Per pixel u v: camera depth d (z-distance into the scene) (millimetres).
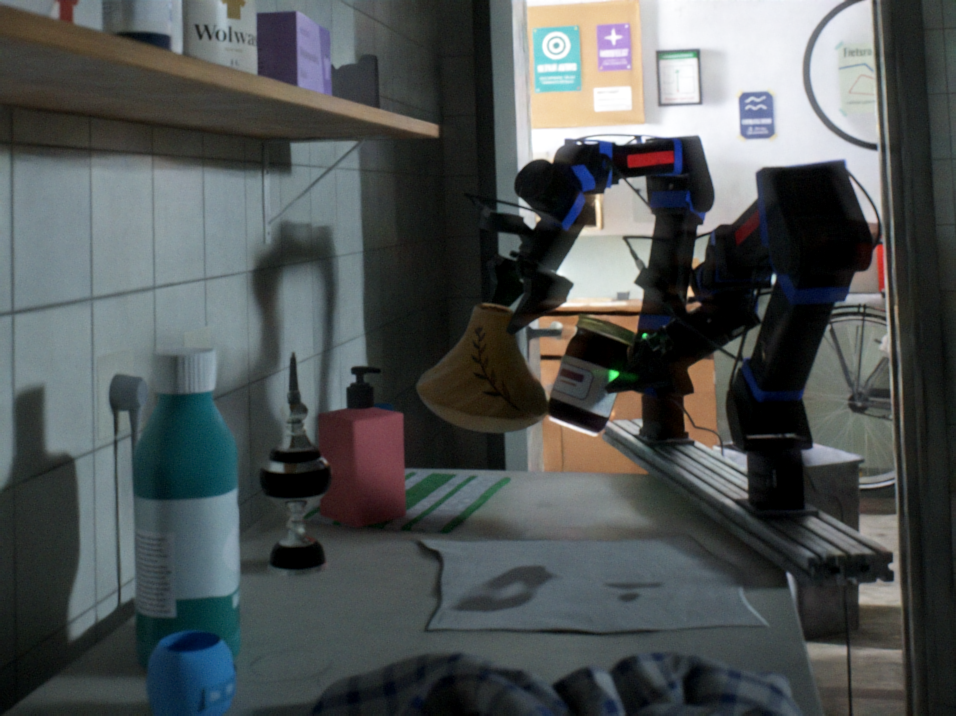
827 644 3439
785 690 892
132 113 1206
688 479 1537
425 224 2817
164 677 901
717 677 846
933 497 2730
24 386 1098
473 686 810
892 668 3243
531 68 5551
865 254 1208
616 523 1451
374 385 2302
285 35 1374
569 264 5461
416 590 1224
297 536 1307
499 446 2976
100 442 1233
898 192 2805
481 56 3053
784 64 5294
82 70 827
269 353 1738
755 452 1374
